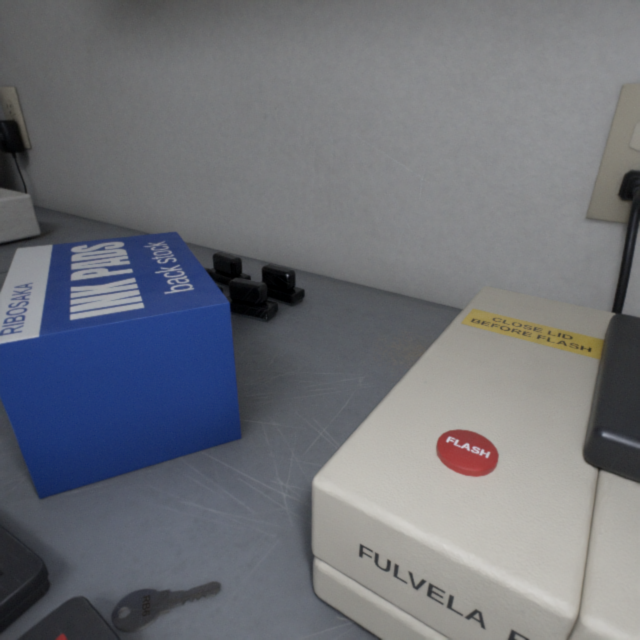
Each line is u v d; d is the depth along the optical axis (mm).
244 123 613
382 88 494
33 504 274
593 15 375
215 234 727
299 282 606
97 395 266
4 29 835
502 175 459
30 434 258
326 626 213
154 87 681
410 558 167
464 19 427
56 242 760
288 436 331
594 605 139
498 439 205
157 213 789
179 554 245
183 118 672
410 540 164
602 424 182
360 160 540
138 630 210
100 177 842
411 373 254
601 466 184
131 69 693
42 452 265
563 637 142
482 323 311
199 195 714
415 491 178
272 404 365
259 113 594
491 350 278
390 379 399
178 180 728
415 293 566
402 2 451
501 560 152
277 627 212
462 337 293
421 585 169
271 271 537
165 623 213
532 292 486
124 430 283
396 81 483
